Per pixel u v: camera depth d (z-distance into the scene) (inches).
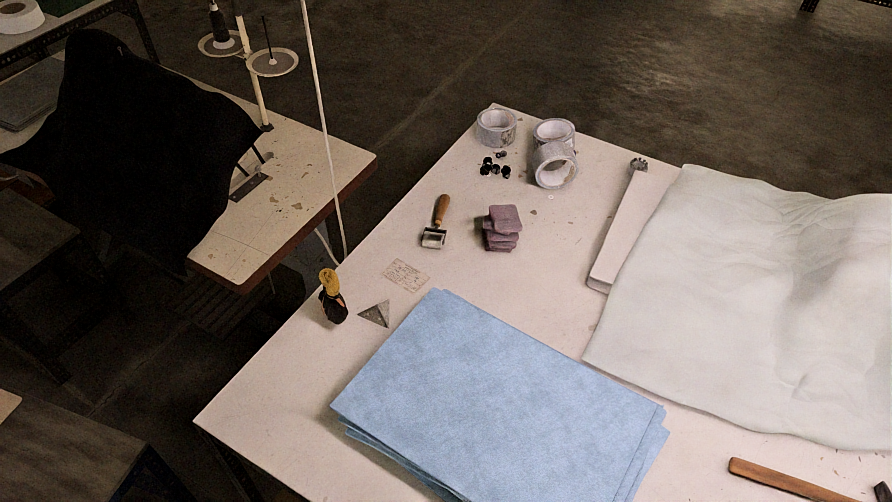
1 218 73.79
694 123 119.01
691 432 44.64
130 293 90.14
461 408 43.40
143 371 81.50
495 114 67.43
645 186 59.98
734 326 47.96
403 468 42.66
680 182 60.51
